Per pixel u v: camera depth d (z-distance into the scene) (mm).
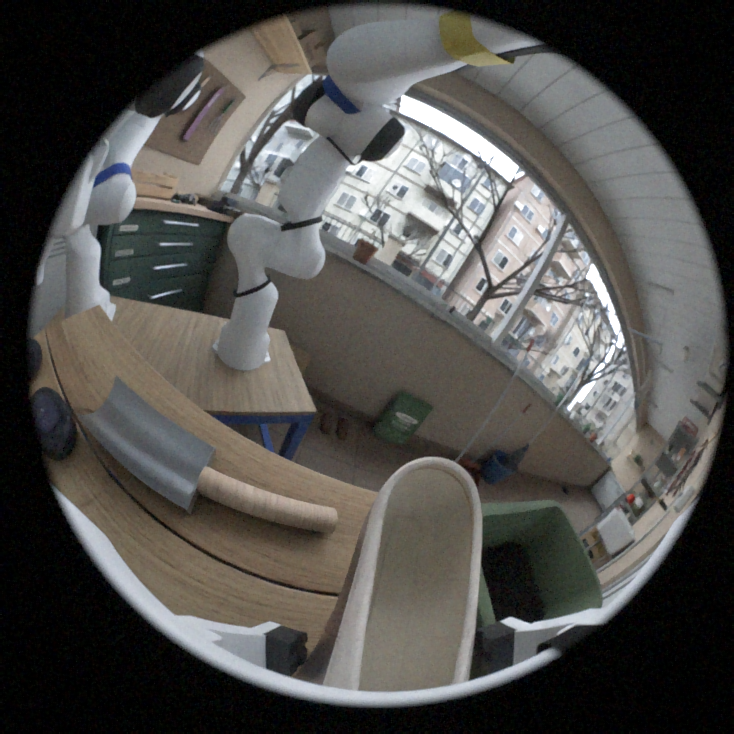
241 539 86
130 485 50
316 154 255
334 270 1076
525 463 1845
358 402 1429
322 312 1173
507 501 1385
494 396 1416
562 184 728
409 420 1346
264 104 543
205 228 684
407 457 1379
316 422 1222
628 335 1242
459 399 1420
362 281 1102
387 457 1283
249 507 100
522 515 128
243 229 314
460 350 1264
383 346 1258
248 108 484
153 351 304
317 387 1382
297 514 115
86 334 66
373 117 178
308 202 322
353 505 167
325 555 109
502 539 153
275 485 144
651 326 941
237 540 84
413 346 1256
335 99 133
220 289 1093
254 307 417
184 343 398
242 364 471
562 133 419
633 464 1977
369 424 1493
